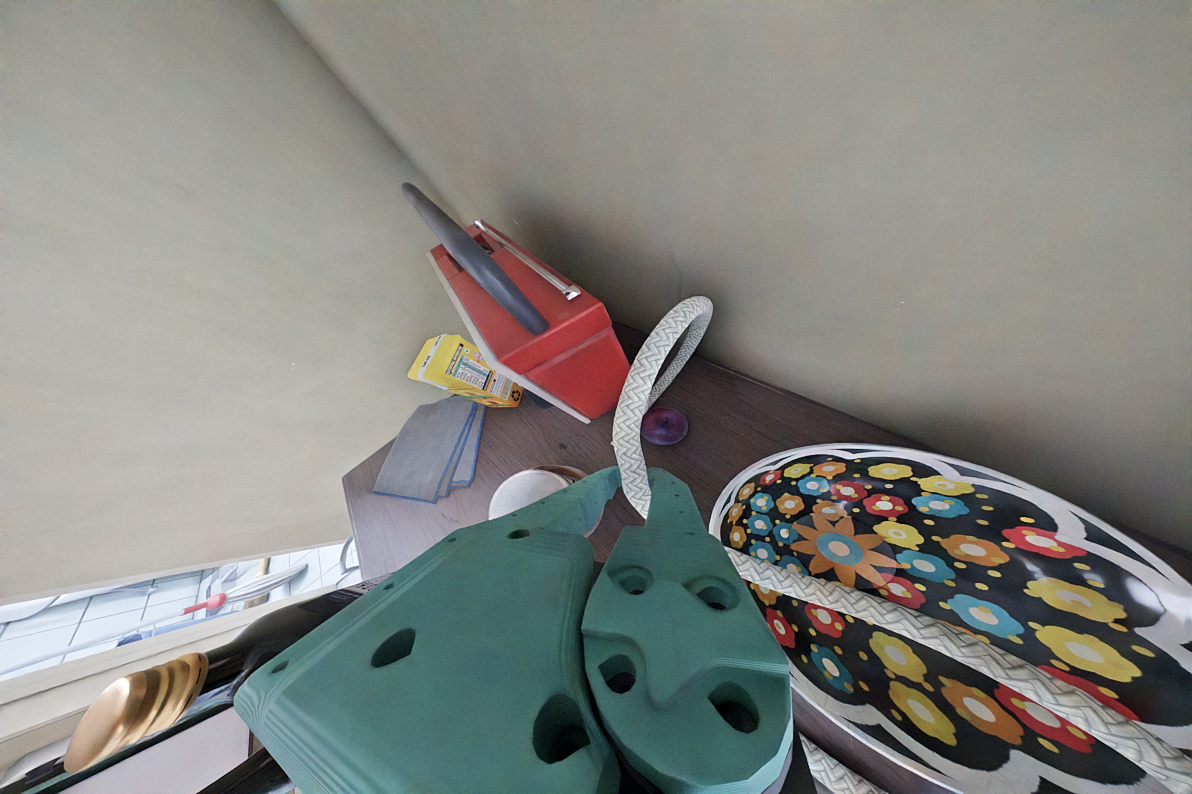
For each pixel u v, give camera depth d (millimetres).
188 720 824
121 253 220
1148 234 56
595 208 159
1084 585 94
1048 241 65
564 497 80
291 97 214
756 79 72
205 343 287
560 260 255
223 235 243
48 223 195
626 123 105
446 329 436
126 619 1158
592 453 225
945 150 63
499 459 255
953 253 77
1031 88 51
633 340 274
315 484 510
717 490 179
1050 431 104
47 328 225
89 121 179
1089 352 77
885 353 120
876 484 136
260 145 221
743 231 112
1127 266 61
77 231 203
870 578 132
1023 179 60
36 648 987
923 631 81
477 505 238
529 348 119
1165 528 108
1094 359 78
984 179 63
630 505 193
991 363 96
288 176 240
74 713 586
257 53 194
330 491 545
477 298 154
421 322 404
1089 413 90
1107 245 60
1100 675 85
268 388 351
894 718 90
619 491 201
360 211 282
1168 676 78
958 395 115
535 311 107
